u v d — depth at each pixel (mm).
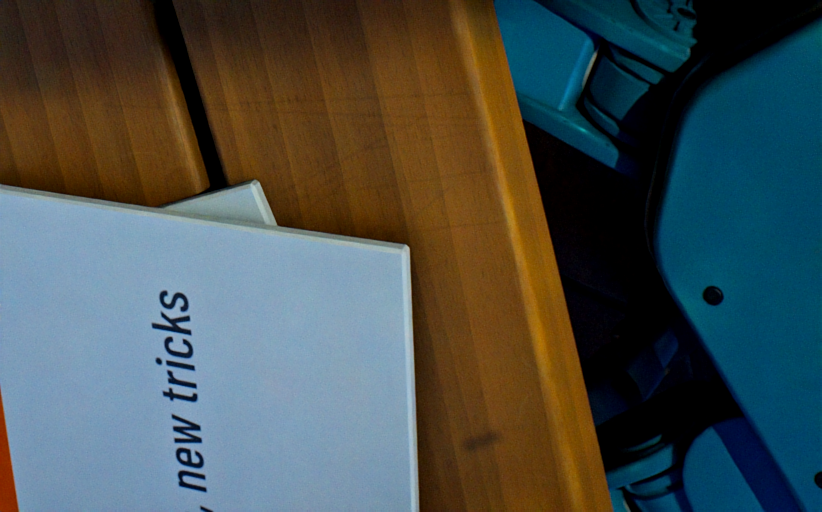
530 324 481
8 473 588
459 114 470
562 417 488
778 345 652
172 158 522
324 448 518
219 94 506
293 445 523
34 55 535
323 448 518
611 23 670
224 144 511
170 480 553
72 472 573
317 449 519
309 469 523
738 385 666
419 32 468
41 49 533
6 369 572
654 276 944
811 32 608
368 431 508
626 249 966
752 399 665
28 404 572
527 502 501
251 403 526
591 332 994
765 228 640
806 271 637
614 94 682
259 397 524
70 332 552
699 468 706
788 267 640
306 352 509
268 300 510
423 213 486
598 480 508
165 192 528
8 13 535
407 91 476
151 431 549
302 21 485
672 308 918
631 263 967
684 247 659
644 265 964
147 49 514
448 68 468
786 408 659
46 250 546
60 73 532
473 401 498
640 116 676
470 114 469
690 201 652
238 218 512
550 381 485
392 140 483
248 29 494
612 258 972
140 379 544
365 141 488
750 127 630
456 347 495
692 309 666
